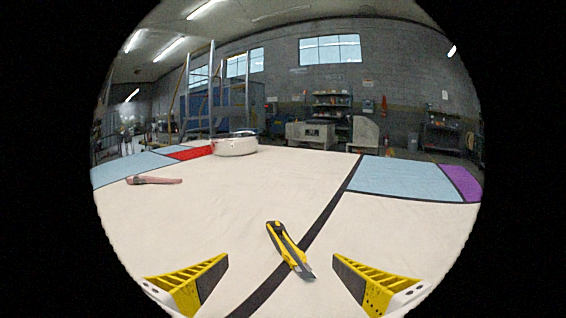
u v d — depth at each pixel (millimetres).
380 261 212
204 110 4579
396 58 4724
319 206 397
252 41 7136
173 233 270
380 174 589
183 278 76
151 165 695
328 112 6155
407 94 4853
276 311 146
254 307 150
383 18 4438
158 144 3619
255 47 7139
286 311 147
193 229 294
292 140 3690
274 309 149
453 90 3842
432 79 4237
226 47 7892
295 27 6106
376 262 212
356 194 448
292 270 216
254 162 763
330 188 494
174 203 383
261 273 209
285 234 280
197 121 4814
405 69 4671
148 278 51
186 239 262
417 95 4681
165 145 3410
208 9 4423
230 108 2331
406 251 218
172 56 8221
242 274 204
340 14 5075
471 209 246
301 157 843
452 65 3524
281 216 359
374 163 726
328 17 5370
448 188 409
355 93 5714
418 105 4739
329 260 232
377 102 5423
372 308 62
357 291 85
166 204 373
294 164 731
